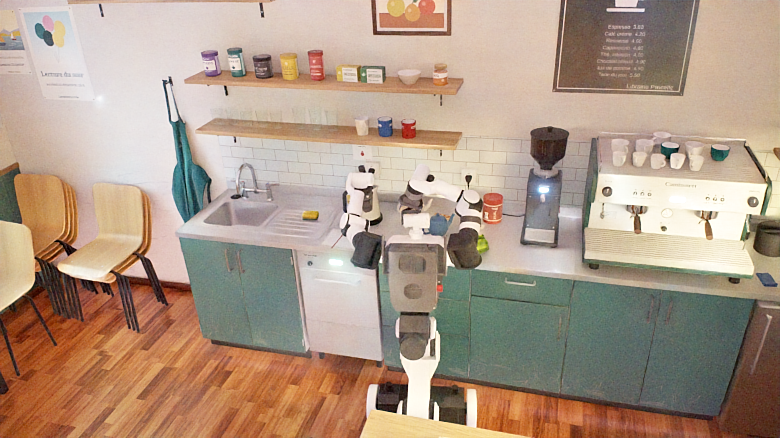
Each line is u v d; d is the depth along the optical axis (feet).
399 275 8.148
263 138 11.376
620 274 9.519
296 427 10.856
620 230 9.994
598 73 9.939
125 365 12.532
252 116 12.086
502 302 10.264
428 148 10.577
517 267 9.808
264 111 11.960
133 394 11.771
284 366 12.289
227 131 11.559
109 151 13.474
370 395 10.592
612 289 9.594
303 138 11.146
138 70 12.276
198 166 12.816
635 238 9.724
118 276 12.708
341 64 10.810
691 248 9.387
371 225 11.254
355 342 11.707
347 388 11.656
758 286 9.075
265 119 12.040
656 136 9.721
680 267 9.177
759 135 9.775
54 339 13.101
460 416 10.192
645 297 9.510
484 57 10.336
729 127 9.844
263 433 10.768
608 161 9.421
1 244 12.737
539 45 10.014
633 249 9.430
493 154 11.094
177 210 13.778
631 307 9.660
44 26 12.349
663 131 10.152
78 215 14.674
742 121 9.746
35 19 12.325
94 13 11.916
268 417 11.096
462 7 10.047
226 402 11.479
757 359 9.196
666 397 10.311
